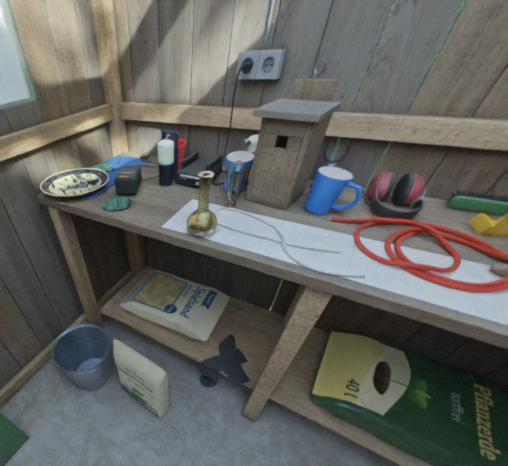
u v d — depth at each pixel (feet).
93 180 3.510
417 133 2.492
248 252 2.264
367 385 3.362
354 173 3.024
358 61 2.494
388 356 3.617
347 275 1.953
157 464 3.737
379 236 2.300
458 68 2.214
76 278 4.377
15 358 4.427
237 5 2.713
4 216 3.383
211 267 5.110
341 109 2.759
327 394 3.420
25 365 4.674
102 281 5.626
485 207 2.402
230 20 2.812
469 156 2.474
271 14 2.600
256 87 3.038
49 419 4.284
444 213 2.486
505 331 1.560
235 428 3.999
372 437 3.265
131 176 3.070
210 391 4.430
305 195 2.930
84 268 4.319
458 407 3.101
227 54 3.001
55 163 3.696
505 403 3.104
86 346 4.803
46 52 3.075
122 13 3.324
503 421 2.973
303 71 2.742
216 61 3.095
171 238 2.559
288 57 2.740
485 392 3.200
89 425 4.175
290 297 4.531
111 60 3.601
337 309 4.182
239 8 2.719
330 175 2.542
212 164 3.156
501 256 1.939
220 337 4.463
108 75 3.718
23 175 3.388
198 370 4.715
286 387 3.781
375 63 2.445
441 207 2.564
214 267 5.068
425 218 2.449
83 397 4.507
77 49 3.359
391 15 2.237
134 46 3.480
